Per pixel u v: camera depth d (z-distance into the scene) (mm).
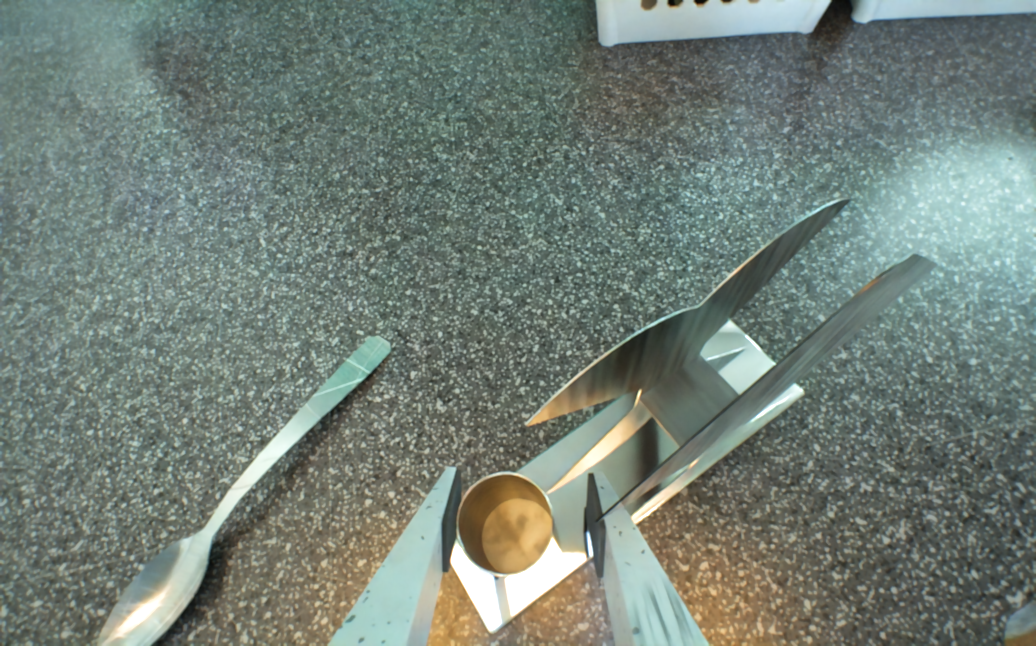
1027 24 346
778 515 229
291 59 410
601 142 338
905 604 210
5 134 404
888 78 337
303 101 386
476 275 302
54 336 313
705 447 184
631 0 347
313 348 291
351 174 348
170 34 442
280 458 264
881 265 278
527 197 323
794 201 302
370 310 298
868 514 226
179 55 427
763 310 273
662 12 354
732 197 308
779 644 208
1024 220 281
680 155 326
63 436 282
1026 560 213
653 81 358
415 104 372
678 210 307
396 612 120
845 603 212
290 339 295
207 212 346
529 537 215
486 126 355
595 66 370
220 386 286
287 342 294
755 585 218
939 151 307
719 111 339
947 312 263
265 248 327
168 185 361
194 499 259
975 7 349
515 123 353
